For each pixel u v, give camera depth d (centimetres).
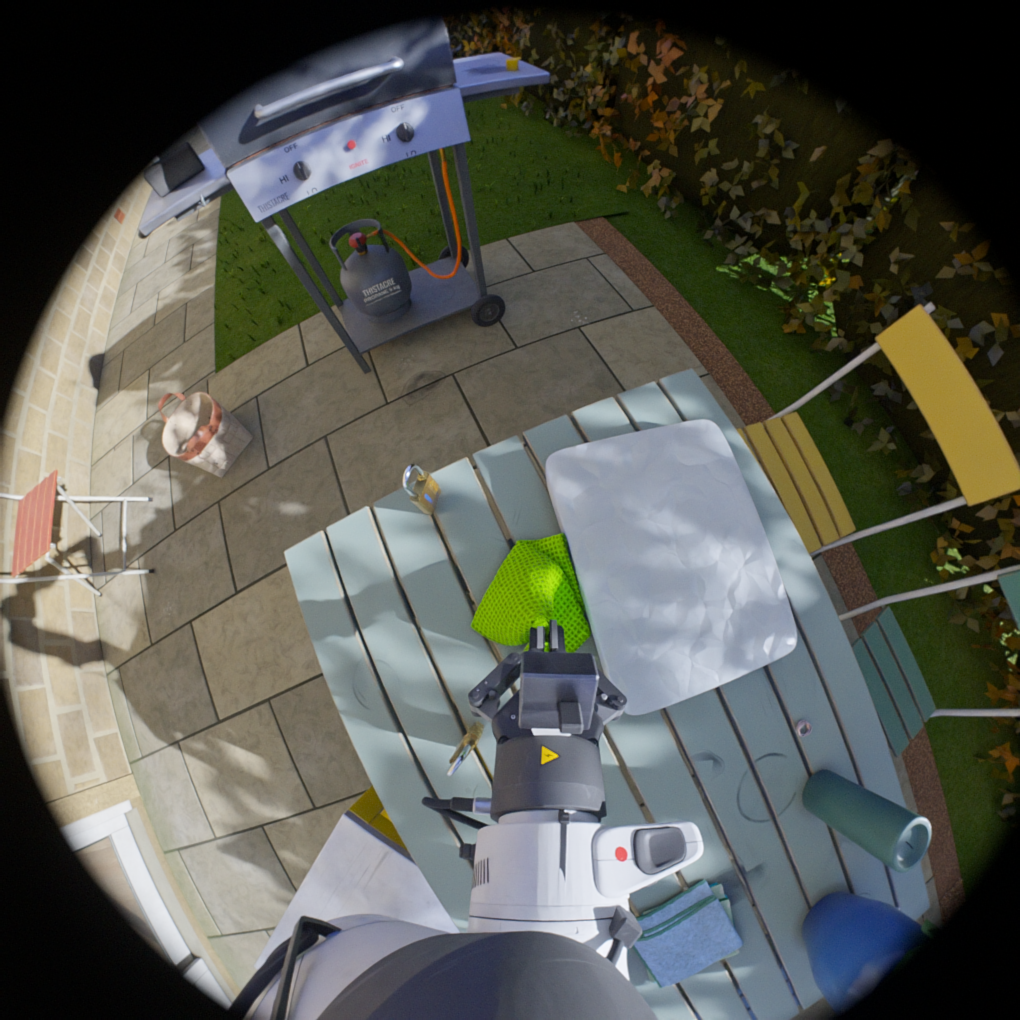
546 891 12.1
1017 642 81.5
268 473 121.6
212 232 161.5
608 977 5.1
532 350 131.0
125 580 112.9
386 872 37.5
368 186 161.0
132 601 111.1
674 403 46.4
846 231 82.1
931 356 42.4
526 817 16.1
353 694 38.7
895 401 104.8
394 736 37.8
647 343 132.3
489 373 128.8
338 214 156.1
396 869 37.7
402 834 35.4
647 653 36.4
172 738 100.6
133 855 84.9
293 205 161.7
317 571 41.6
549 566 37.4
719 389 128.2
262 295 142.8
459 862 34.8
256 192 50.3
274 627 110.1
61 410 109.5
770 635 36.6
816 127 70.2
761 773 36.6
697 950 30.0
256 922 86.5
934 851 89.7
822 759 36.7
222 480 121.4
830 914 28.6
